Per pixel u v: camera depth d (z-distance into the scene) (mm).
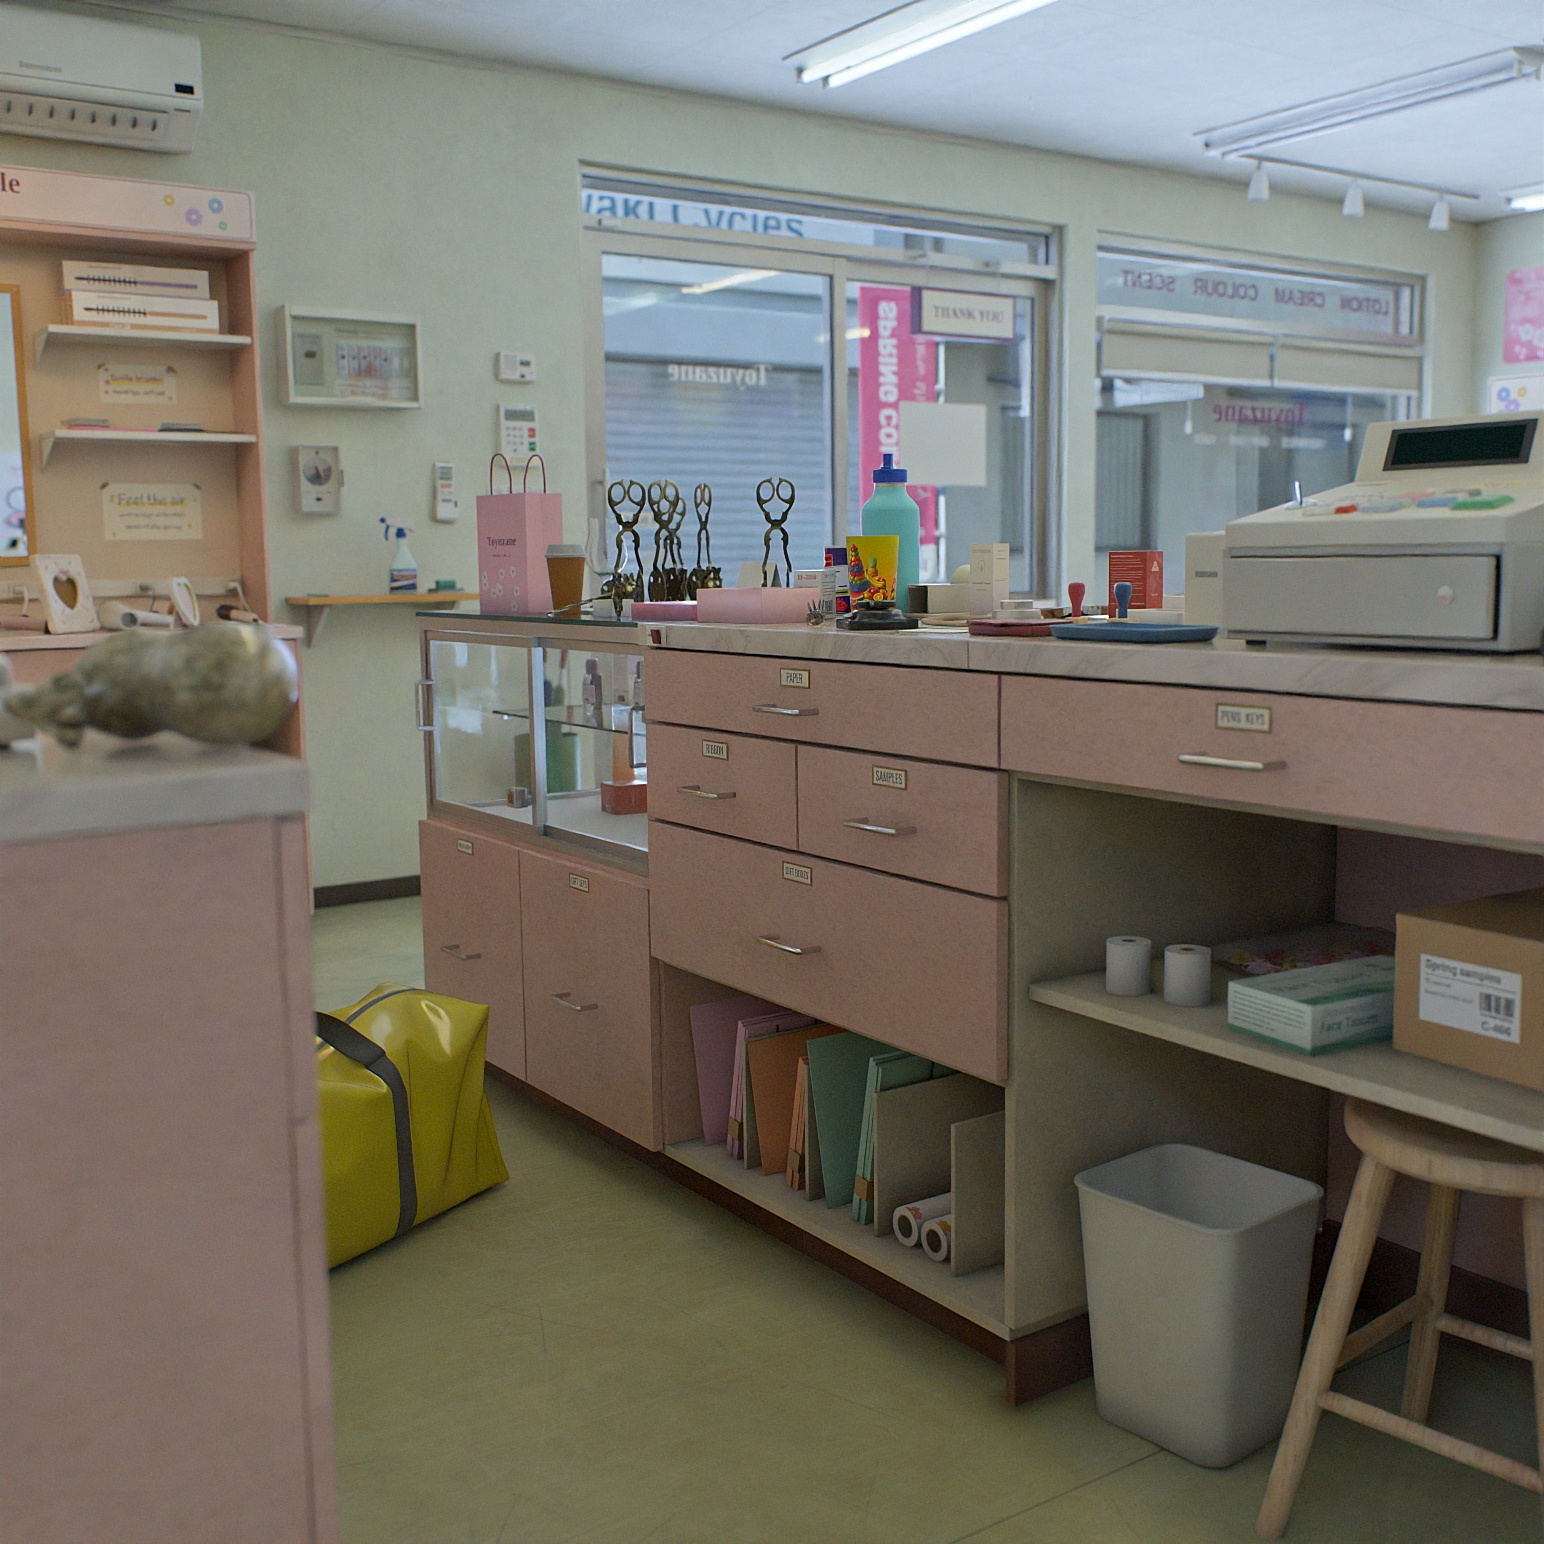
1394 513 1620
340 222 4877
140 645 1108
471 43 4922
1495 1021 1602
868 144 5897
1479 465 1751
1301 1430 1744
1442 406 7872
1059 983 1988
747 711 2359
